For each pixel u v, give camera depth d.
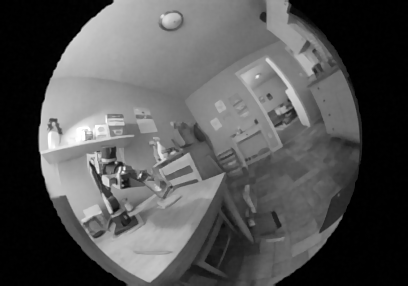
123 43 0.517
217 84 2.236
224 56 1.616
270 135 1.877
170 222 0.250
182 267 0.095
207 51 1.342
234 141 1.986
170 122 1.653
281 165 1.233
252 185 1.313
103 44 0.319
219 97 2.270
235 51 1.534
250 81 3.498
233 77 2.039
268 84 4.270
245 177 1.703
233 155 2.036
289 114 3.206
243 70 1.886
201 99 2.473
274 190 0.885
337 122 0.315
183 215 0.273
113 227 0.246
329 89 0.292
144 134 1.083
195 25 0.736
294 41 0.430
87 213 0.182
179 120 1.937
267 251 0.254
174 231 0.194
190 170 1.462
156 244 0.142
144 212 0.412
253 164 2.025
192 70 1.703
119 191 0.554
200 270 0.287
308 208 0.316
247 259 0.275
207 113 2.459
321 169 0.468
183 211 0.302
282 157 1.411
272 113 4.297
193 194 0.430
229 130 2.284
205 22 0.714
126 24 0.296
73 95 0.316
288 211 0.480
